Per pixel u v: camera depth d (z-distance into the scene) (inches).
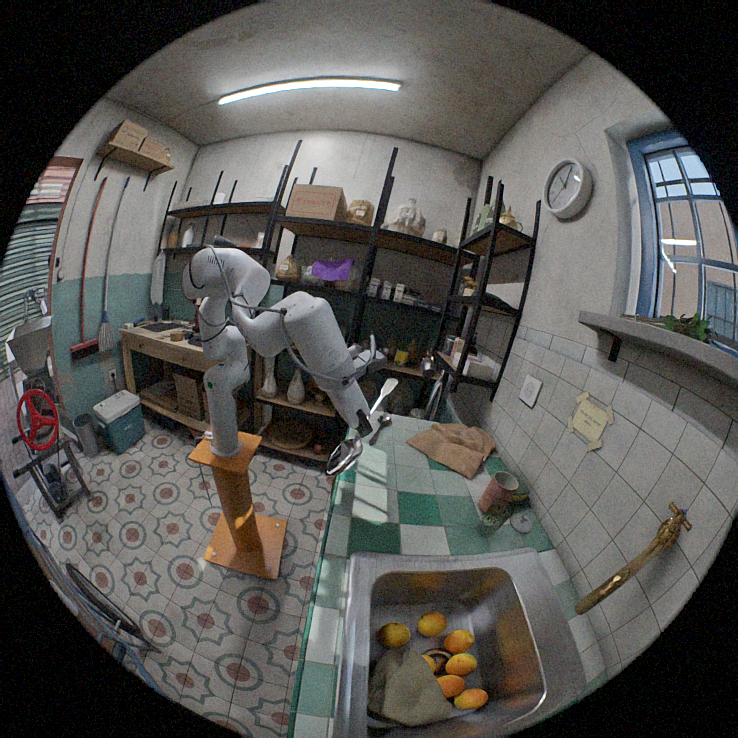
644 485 7.62
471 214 55.41
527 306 29.40
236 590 25.37
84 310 28.62
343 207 50.41
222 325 23.29
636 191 9.31
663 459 6.63
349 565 12.29
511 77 12.84
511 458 26.11
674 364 7.15
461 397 48.01
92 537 13.87
